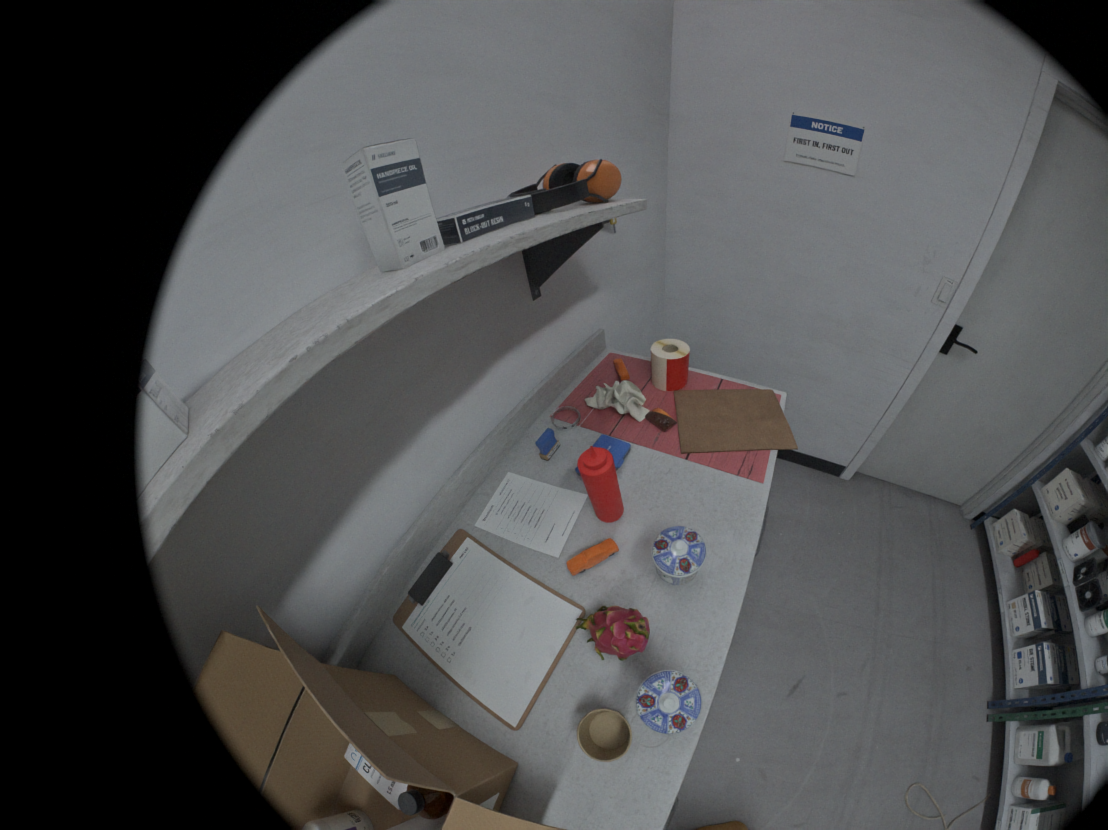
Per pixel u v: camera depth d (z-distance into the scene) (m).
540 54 0.283
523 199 0.320
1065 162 0.336
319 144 0.124
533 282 0.577
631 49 0.435
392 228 0.189
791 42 0.449
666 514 0.571
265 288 0.148
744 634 1.182
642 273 1.046
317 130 0.112
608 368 0.862
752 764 0.826
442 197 0.312
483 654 0.376
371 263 0.263
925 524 1.537
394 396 0.370
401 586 0.413
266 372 0.107
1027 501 1.258
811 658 1.104
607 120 0.528
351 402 0.302
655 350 0.745
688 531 0.449
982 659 0.987
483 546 0.497
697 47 0.529
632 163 0.705
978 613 1.152
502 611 0.426
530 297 0.592
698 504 0.588
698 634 0.432
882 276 0.919
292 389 0.121
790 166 0.767
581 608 0.445
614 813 0.250
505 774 0.245
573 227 0.350
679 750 0.317
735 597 0.473
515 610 0.430
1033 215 0.526
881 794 0.676
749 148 0.763
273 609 0.197
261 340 0.151
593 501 0.498
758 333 1.304
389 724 0.198
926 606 1.217
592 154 0.552
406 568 0.423
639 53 0.464
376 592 0.360
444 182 0.301
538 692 0.353
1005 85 0.273
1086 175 0.313
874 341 1.115
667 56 0.554
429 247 0.237
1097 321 0.584
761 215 0.931
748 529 0.556
